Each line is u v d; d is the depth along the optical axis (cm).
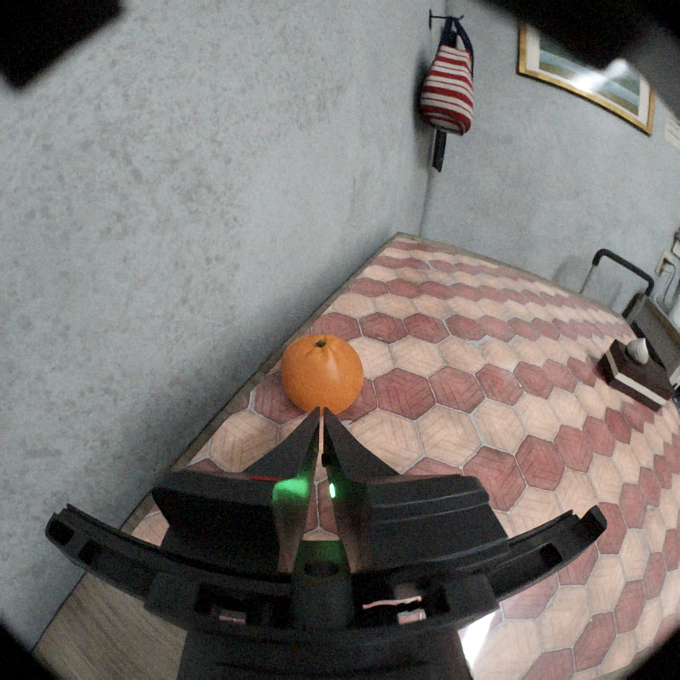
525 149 62.7
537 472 13.2
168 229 10.9
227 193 13.6
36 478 5.0
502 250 90.8
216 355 18.0
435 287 32.9
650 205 41.3
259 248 18.7
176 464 13.2
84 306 7.7
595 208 59.1
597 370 21.3
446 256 42.9
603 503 9.7
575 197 62.0
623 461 11.8
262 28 8.0
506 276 39.1
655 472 9.5
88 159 5.3
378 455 15.1
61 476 6.6
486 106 59.6
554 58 31.6
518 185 72.5
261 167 15.2
